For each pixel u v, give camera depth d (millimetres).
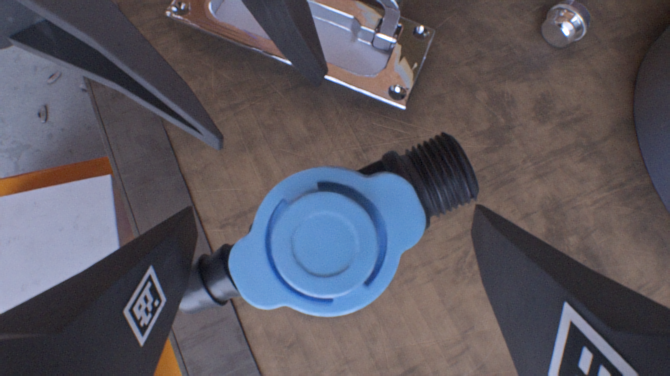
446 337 217
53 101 1169
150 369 102
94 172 882
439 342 216
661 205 257
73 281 87
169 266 109
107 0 106
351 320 216
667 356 61
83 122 1155
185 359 201
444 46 284
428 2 296
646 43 304
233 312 211
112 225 746
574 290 83
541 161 259
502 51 287
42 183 863
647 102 264
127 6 271
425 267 229
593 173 260
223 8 274
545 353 91
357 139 253
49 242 725
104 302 84
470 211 243
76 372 77
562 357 85
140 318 96
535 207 248
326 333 212
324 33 275
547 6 306
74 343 76
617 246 244
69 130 1143
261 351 206
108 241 736
